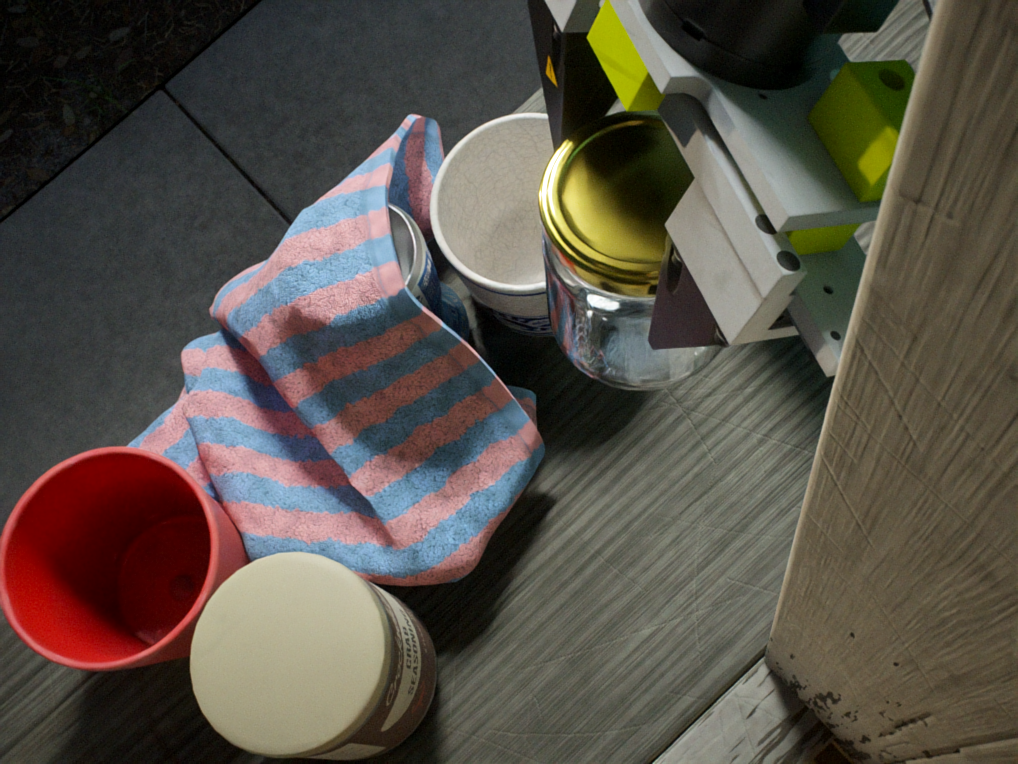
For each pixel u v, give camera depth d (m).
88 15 1.961
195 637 0.585
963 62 0.106
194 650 0.583
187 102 1.893
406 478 0.660
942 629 0.264
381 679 0.570
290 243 0.633
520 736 0.666
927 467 0.192
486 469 0.667
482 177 0.707
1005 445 0.160
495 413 0.662
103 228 1.856
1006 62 0.101
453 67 1.841
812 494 0.267
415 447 0.663
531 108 0.766
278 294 0.635
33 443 1.779
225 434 0.693
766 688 0.622
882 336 0.166
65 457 1.765
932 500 0.202
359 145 1.830
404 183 0.717
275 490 0.680
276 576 0.585
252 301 0.662
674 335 0.400
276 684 0.572
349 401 0.655
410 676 0.621
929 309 0.148
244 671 0.576
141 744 0.696
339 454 0.655
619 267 0.415
